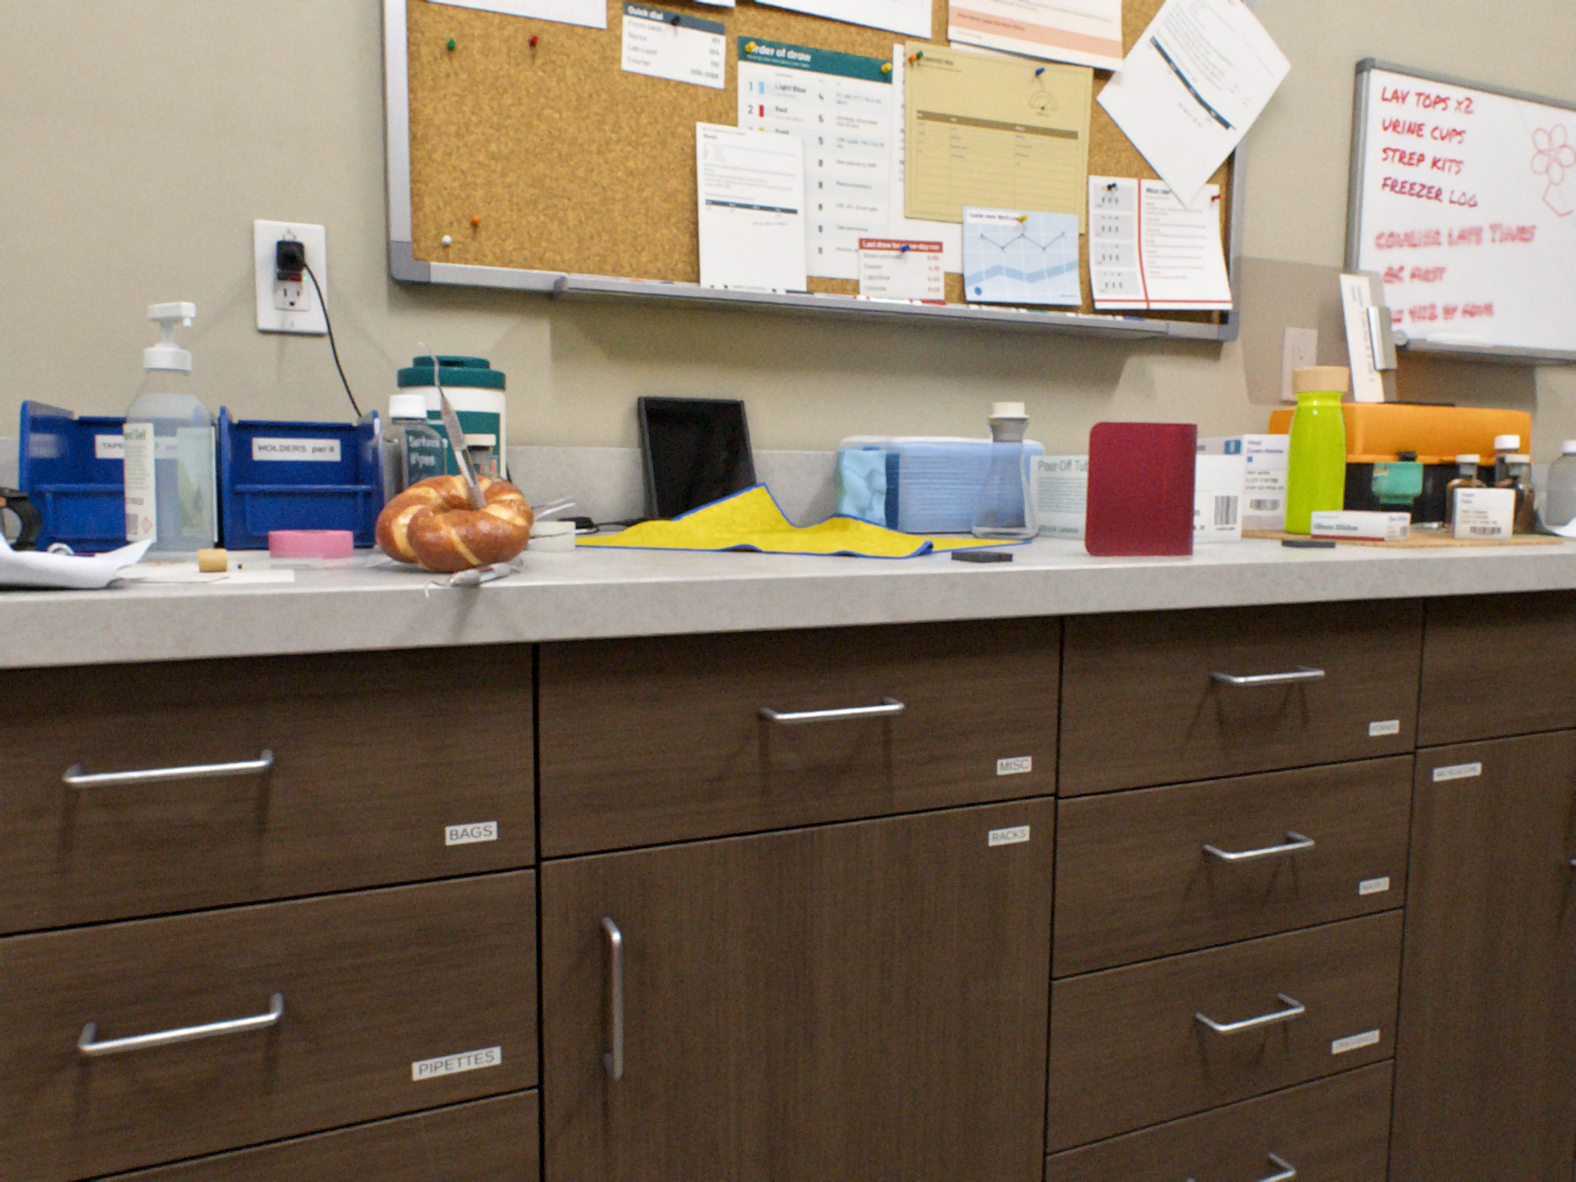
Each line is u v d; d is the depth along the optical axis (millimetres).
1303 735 1073
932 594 866
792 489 1471
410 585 715
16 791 658
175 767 664
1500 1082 1245
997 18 1531
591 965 810
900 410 1547
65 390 1159
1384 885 1138
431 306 1292
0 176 1120
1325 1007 1121
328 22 1223
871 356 1522
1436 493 1700
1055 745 957
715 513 1363
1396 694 1119
